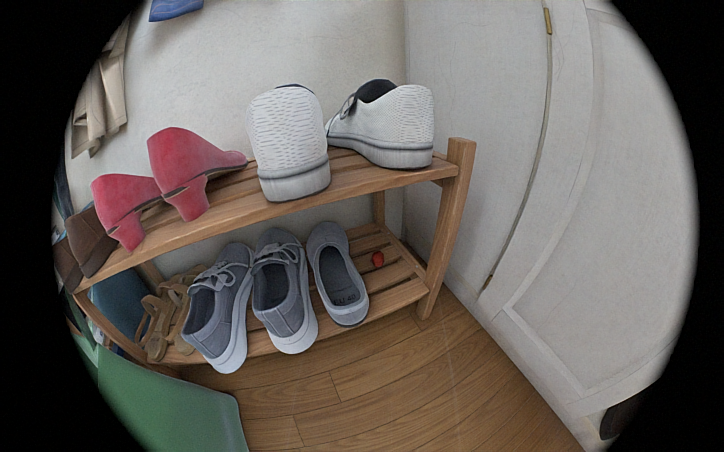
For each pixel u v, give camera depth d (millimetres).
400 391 279
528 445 103
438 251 286
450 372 300
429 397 261
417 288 345
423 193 469
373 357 344
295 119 106
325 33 254
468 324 388
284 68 268
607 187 97
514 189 237
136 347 114
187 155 101
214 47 170
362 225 521
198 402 121
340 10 228
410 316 424
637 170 55
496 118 224
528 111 172
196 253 367
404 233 633
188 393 115
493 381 261
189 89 191
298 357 336
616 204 89
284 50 245
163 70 126
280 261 267
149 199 112
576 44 55
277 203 138
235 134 296
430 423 215
